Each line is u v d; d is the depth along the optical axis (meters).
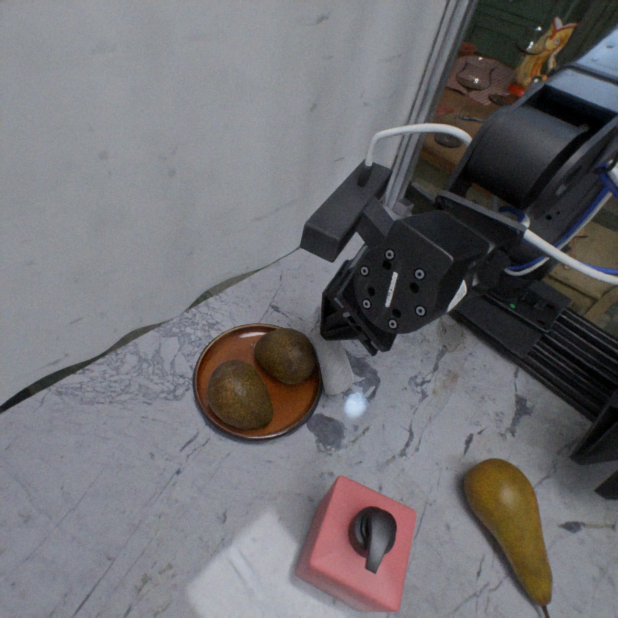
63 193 0.374
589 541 0.464
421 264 0.226
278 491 0.457
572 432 0.550
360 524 0.304
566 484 0.503
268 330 0.587
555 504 0.485
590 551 0.458
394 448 0.506
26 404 0.488
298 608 0.392
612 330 1.743
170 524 0.424
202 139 0.443
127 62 0.330
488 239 0.254
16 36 0.282
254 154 0.502
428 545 0.440
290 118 0.501
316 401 0.510
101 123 0.347
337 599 0.400
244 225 0.587
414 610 0.402
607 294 1.189
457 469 0.498
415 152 0.732
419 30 0.577
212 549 0.414
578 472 0.515
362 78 0.555
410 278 0.233
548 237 0.508
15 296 0.407
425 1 0.545
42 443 0.462
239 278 1.685
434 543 0.442
